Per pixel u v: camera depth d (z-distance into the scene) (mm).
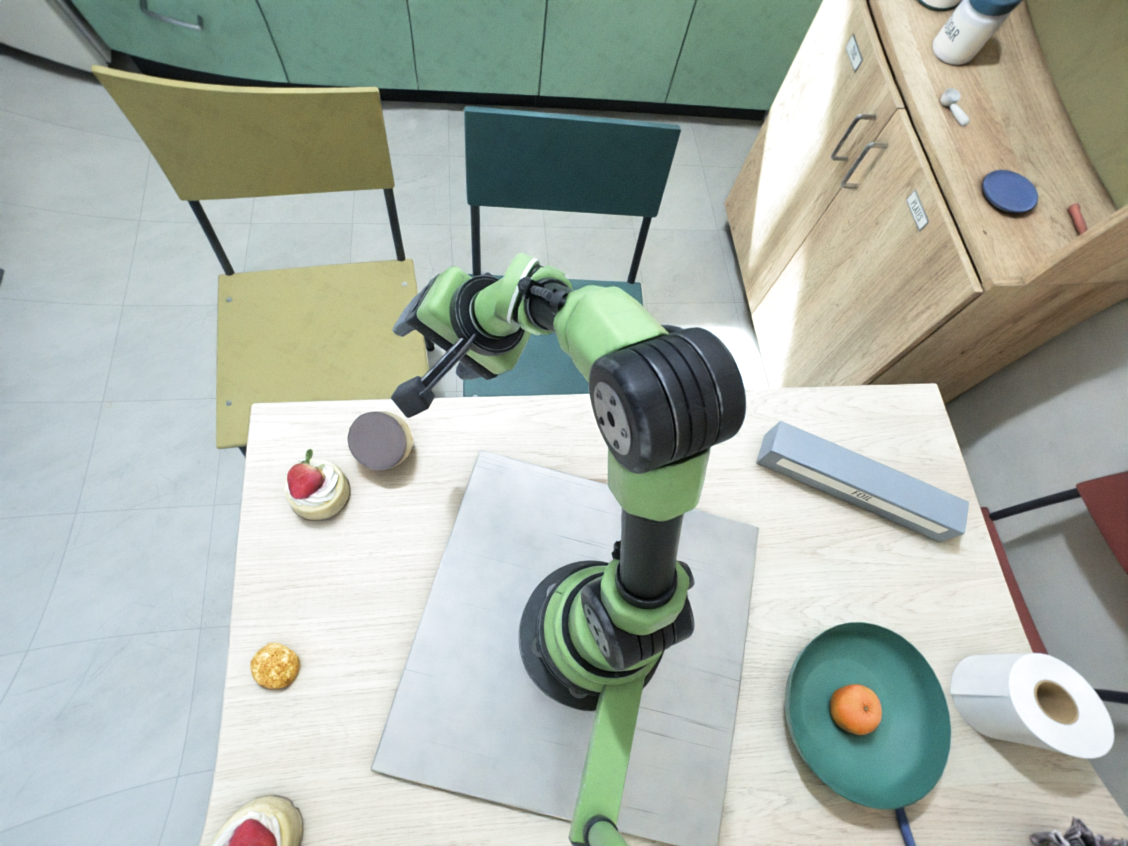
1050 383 1221
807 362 1530
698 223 2059
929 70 1182
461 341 497
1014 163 1111
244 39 1774
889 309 1216
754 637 802
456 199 1942
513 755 694
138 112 925
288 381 1139
